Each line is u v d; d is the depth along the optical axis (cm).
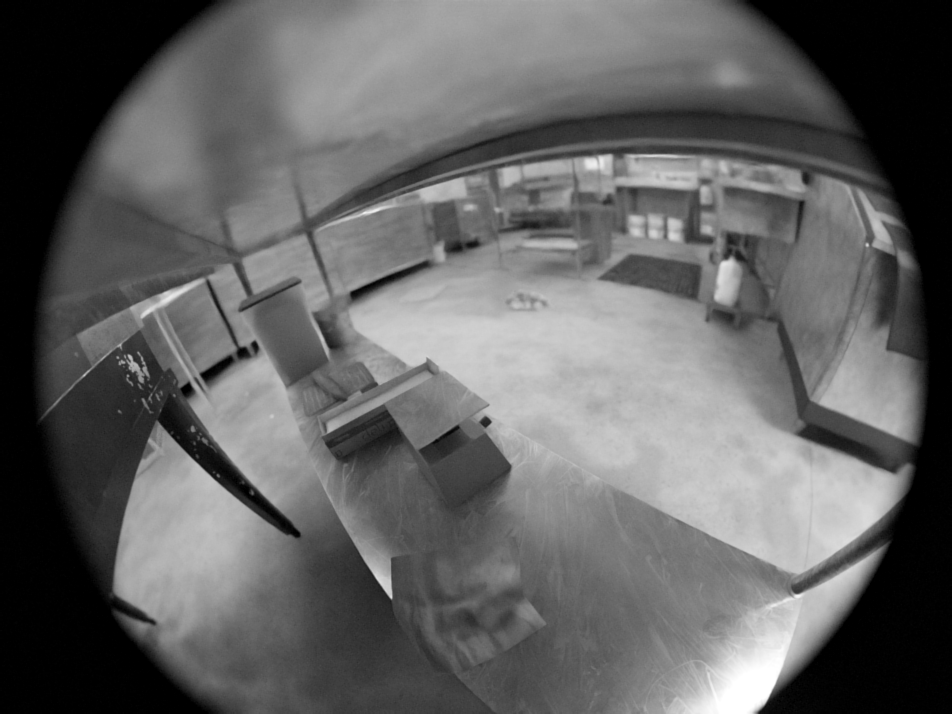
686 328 144.0
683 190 329.4
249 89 5.1
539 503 52.3
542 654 27.7
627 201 406.5
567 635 29.7
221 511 80.0
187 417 42.9
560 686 22.5
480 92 12.5
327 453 71.9
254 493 59.6
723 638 19.8
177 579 48.2
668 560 35.5
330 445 66.9
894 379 25.0
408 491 59.2
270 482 94.6
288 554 67.4
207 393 168.4
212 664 26.9
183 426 41.8
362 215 254.4
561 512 49.6
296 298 100.9
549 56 8.1
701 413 91.4
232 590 52.1
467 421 53.3
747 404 87.2
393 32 5.1
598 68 9.0
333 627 48.5
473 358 153.0
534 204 234.6
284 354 102.4
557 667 25.4
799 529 40.6
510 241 433.3
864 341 33.4
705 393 99.3
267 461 105.2
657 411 98.4
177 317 151.2
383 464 66.8
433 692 35.0
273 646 39.7
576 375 126.7
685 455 78.7
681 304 170.6
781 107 6.4
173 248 13.9
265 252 199.0
